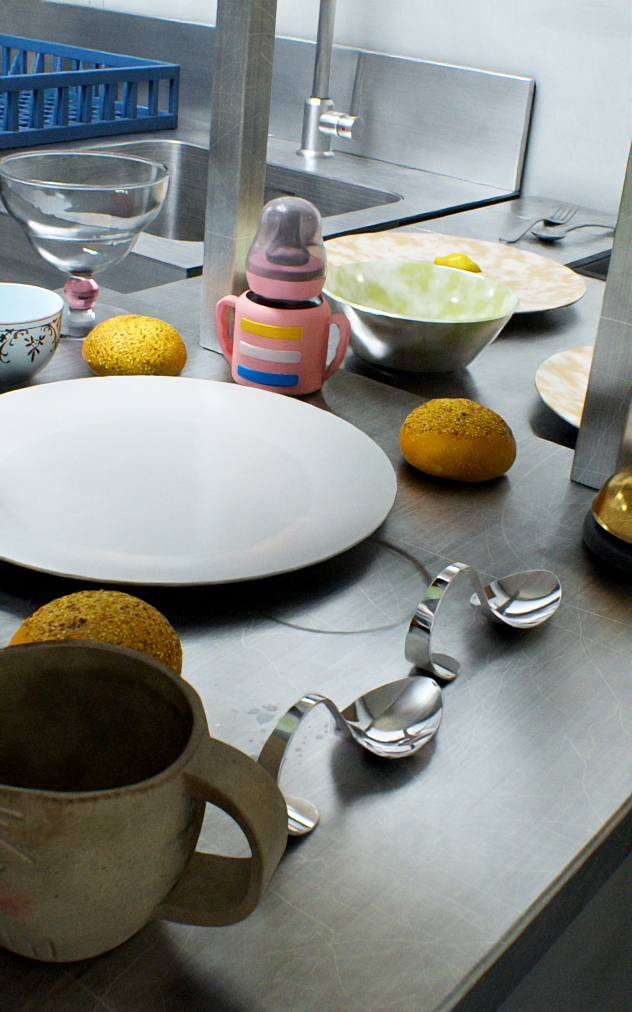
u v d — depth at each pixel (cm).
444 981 39.5
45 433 74.4
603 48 152.6
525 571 62.8
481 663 56.8
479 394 94.0
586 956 54.0
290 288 81.3
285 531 65.6
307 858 44.2
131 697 41.7
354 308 91.9
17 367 79.8
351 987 39.0
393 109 172.4
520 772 49.7
